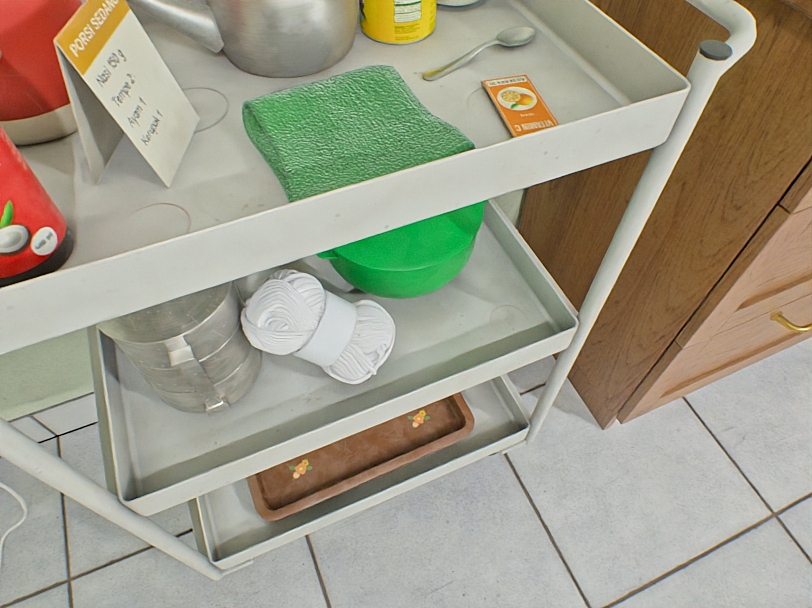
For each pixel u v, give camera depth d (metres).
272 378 0.693
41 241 0.347
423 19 0.523
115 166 0.432
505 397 1.009
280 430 0.653
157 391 0.634
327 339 0.610
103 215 0.401
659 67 0.435
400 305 0.758
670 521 0.995
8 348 0.333
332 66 0.513
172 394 0.618
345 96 0.458
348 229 0.375
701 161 0.656
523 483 1.035
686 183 0.688
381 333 0.641
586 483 1.035
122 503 0.568
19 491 1.023
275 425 0.657
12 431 0.405
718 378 1.067
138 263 0.324
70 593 0.926
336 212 0.358
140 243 0.386
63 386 0.980
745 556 0.960
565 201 0.953
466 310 0.753
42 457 0.439
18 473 1.043
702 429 1.097
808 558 0.959
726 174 0.629
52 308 0.323
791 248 0.680
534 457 1.064
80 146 0.447
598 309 0.656
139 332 0.522
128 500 0.575
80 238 0.388
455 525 0.991
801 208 0.571
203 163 0.434
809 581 0.936
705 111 0.627
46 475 0.452
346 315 0.620
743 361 1.042
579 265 0.978
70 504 1.010
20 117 0.425
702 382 1.034
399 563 0.954
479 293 0.770
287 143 0.426
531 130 0.449
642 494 1.023
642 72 0.453
